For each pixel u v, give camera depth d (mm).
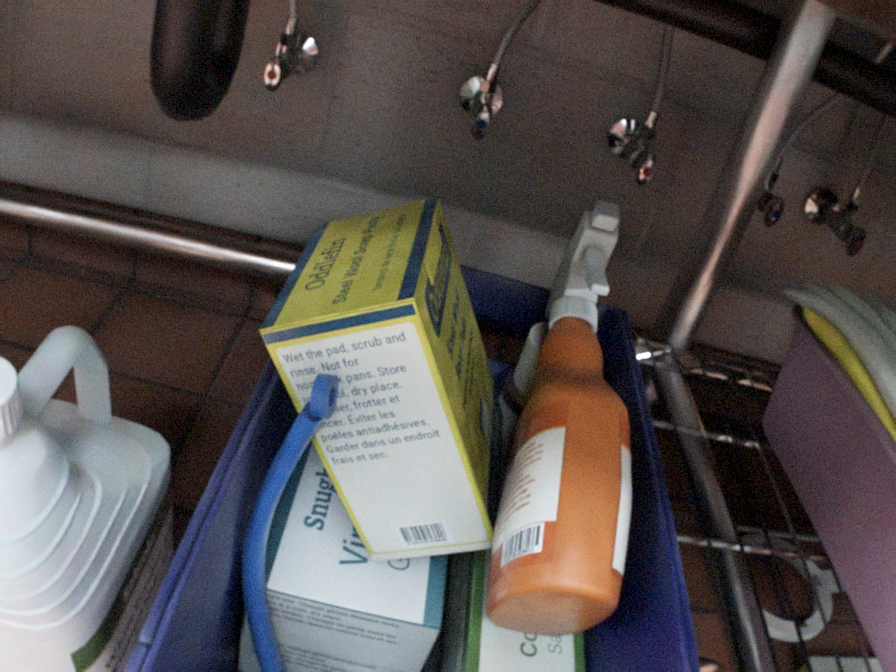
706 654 612
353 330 359
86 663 332
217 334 833
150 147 790
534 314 572
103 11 698
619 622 385
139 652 242
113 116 769
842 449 441
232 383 770
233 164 800
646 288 863
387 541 445
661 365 649
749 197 581
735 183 580
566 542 340
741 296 861
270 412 397
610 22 690
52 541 295
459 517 426
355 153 788
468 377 443
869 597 387
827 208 756
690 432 539
